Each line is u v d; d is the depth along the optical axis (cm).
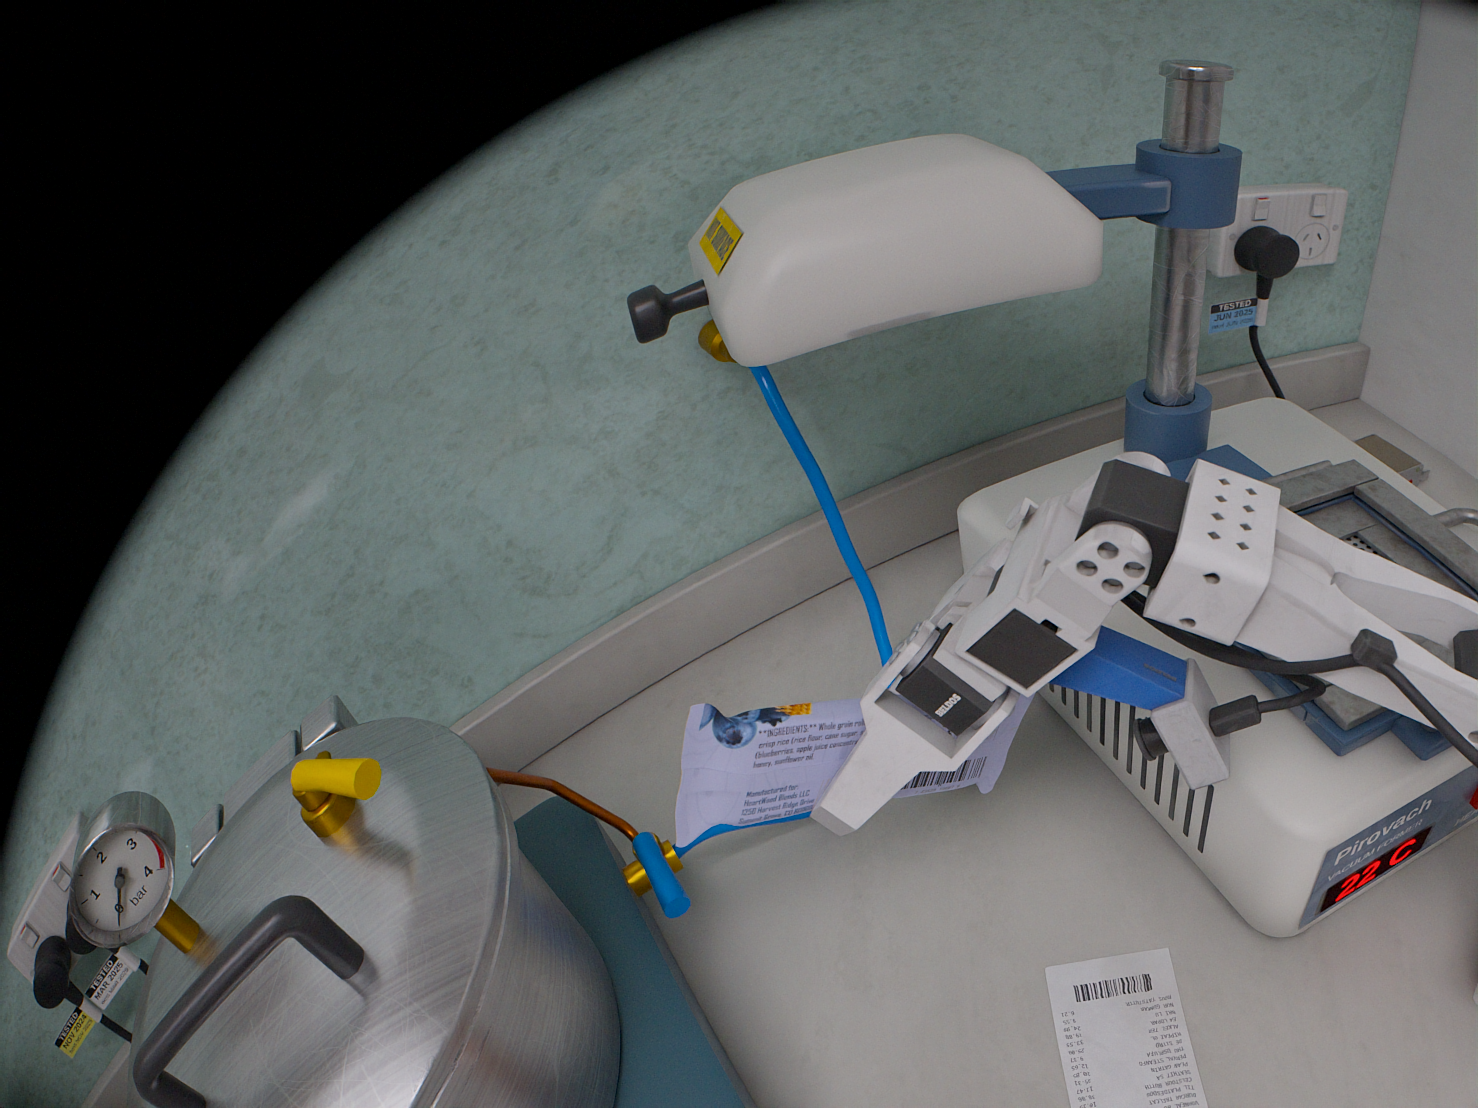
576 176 23.3
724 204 26.9
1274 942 51.6
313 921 22.6
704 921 51.1
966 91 30.6
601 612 50.8
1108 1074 48.8
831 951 50.7
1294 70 35.5
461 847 27.7
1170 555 27.4
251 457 23.1
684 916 51.2
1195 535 26.0
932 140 27.4
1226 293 55.4
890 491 55.7
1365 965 51.4
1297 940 51.7
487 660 47.4
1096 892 52.3
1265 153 43.3
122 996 39.0
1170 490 27.1
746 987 49.8
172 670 28.5
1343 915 52.4
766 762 33.5
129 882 20.9
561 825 44.5
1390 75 37.1
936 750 34.2
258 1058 24.1
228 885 26.4
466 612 43.5
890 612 59.2
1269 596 27.3
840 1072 48.4
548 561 44.9
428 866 27.0
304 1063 24.2
